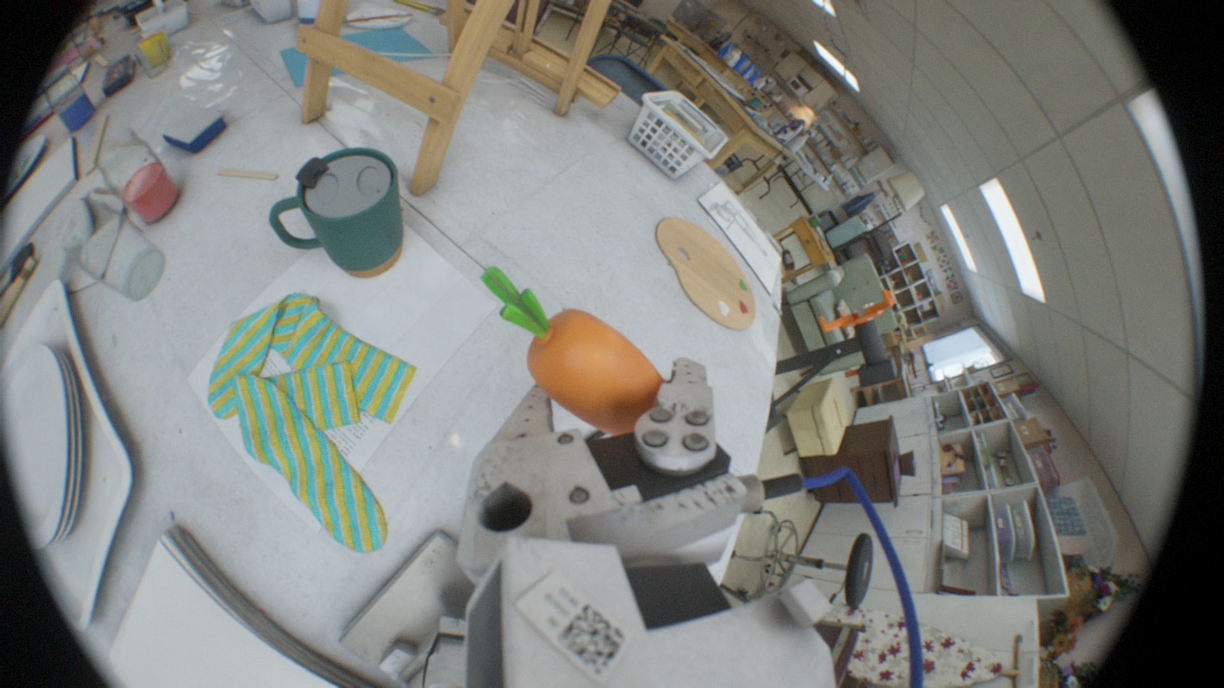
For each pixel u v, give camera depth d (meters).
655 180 0.548
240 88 0.165
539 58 0.409
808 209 4.709
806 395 1.601
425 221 0.287
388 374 0.219
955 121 0.934
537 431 0.086
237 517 0.101
